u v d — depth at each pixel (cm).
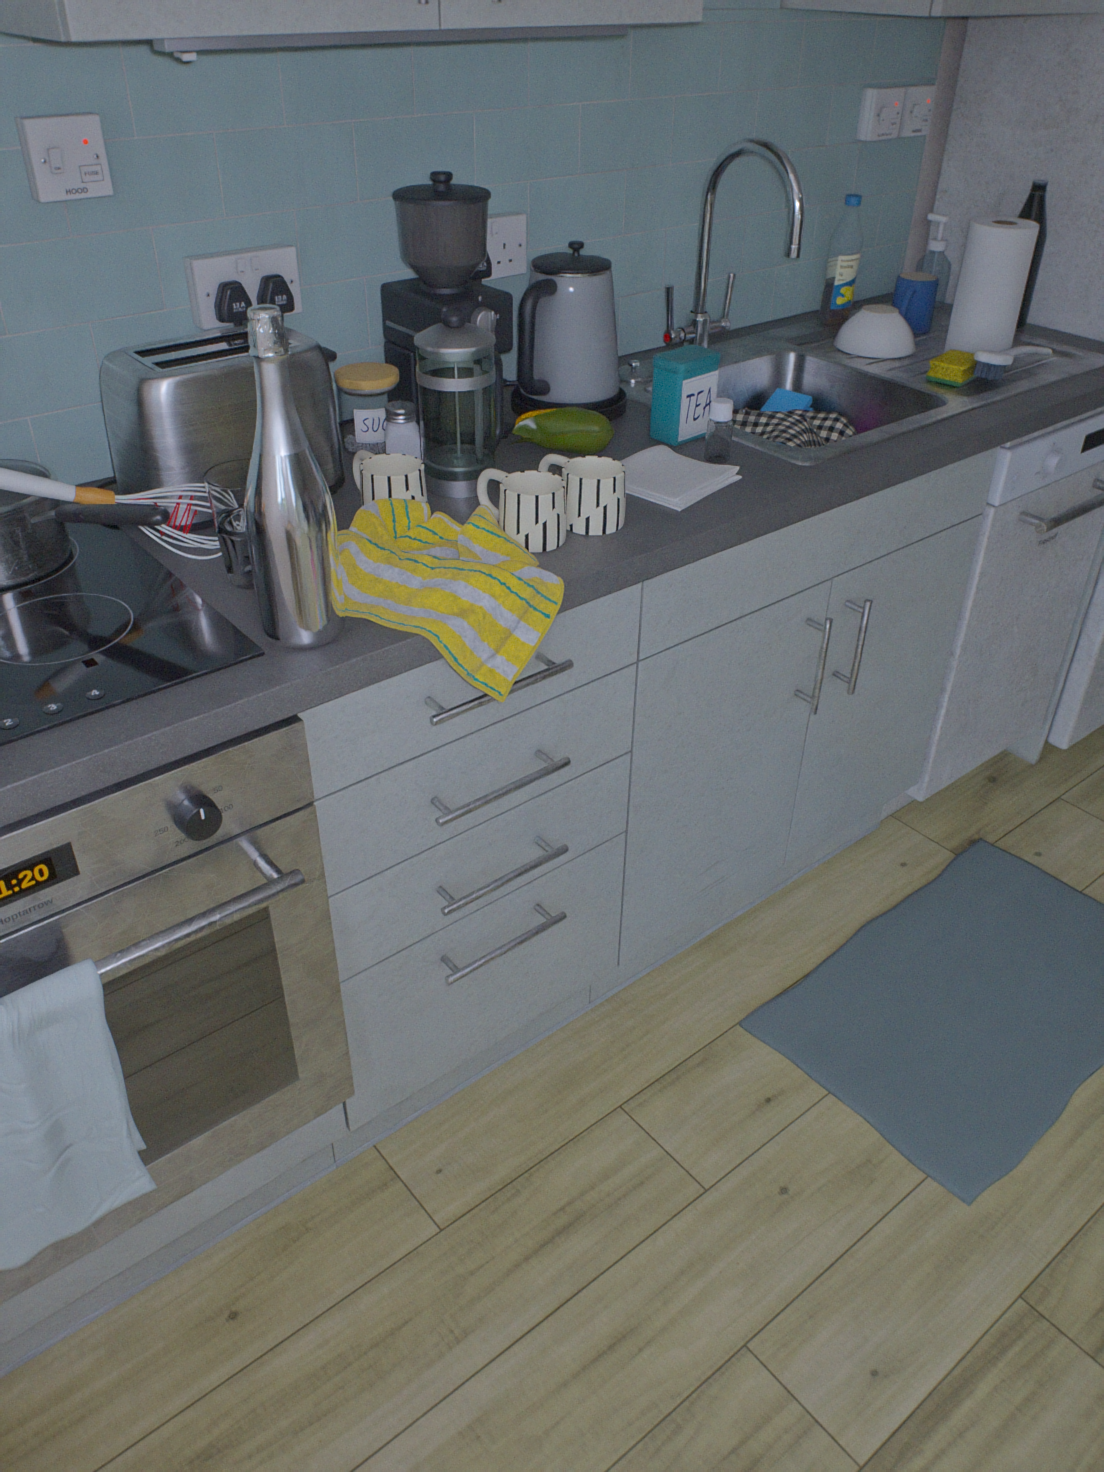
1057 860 229.8
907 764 218.1
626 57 174.0
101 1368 145.3
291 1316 151.2
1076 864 228.9
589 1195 166.7
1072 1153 173.4
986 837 235.6
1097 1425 141.0
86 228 136.9
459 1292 154.3
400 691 125.9
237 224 148.1
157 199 140.5
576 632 140.1
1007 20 208.3
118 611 120.9
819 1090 182.6
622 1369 146.1
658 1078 184.2
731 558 153.3
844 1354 148.0
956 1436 139.8
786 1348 148.6
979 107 218.0
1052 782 251.6
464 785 139.7
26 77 125.9
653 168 186.9
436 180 148.2
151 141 137.1
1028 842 234.4
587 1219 163.5
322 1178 168.4
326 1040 138.4
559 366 167.4
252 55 139.9
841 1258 159.0
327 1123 153.0
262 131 144.8
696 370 160.1
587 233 184.4
